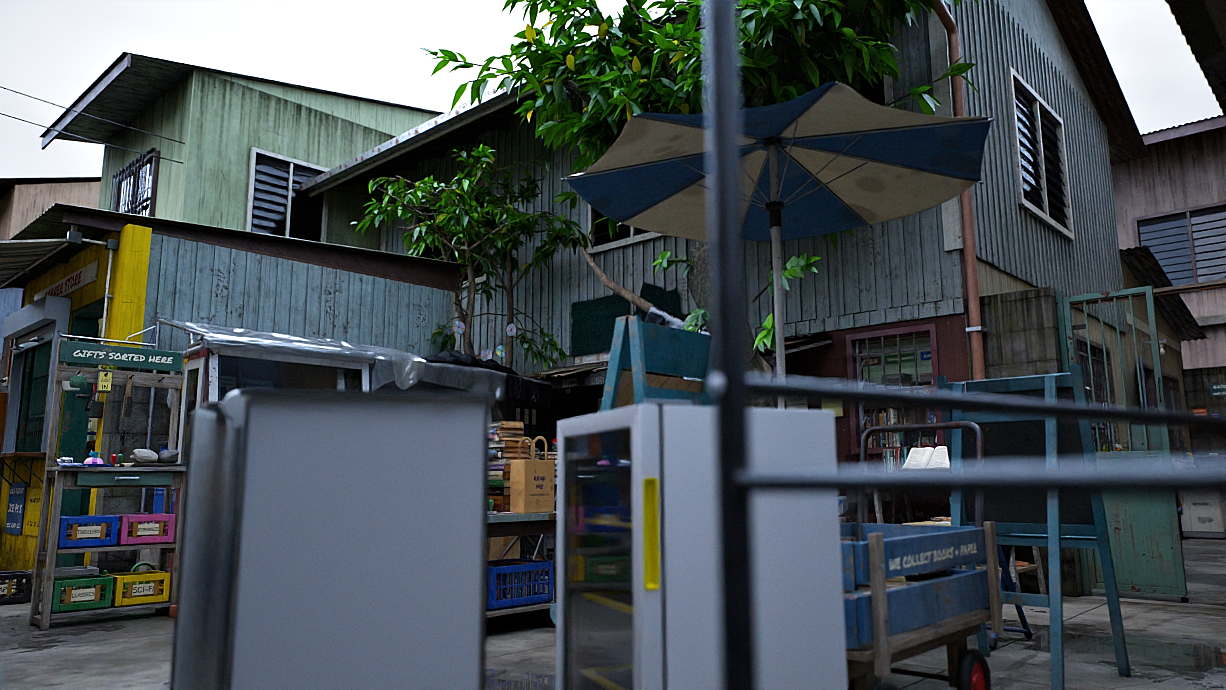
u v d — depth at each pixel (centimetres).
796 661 165.0
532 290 894.8
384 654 146.9
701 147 318.6
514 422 436.1
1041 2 834.7
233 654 142.3
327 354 587.4
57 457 642.6
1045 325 546.5
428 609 149.3
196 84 966.7
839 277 648.7
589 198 341.3
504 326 921.2
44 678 313.7
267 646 143.8
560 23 579.6
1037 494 48.1
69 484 432.5
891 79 638.1
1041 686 294.3
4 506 729.0
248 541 145.9
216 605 166.8
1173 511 497.2
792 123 299.0
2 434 728.8
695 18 527.4
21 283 766.2
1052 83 822.9
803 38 538.3
